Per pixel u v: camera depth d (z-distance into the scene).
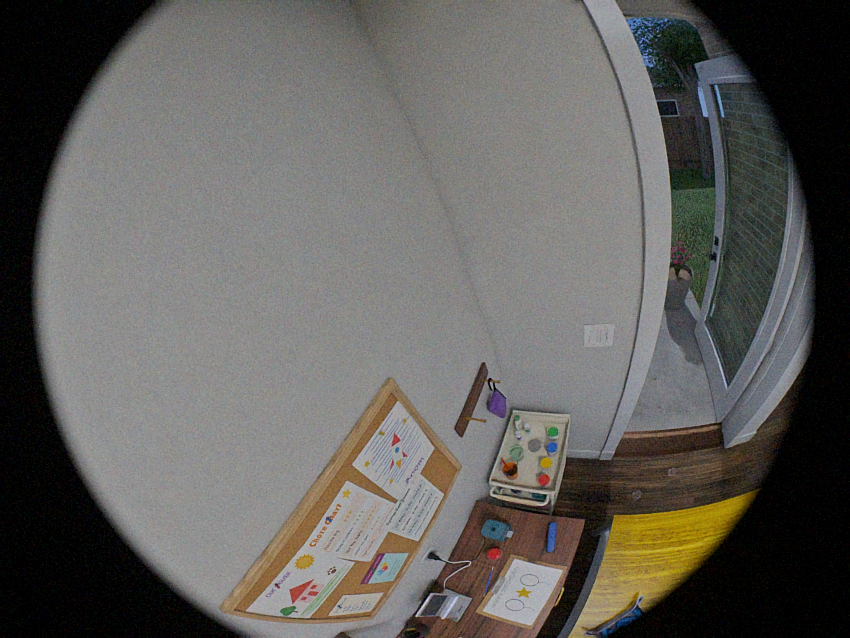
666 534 0.330
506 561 0.623
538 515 0.766
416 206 0.716
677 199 3.590
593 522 0.940
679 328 1.737
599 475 1.213
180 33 0.136
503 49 0.462
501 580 0.539
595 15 0.271
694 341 1.516
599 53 0.351
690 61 1.949
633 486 0.987
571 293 0.809
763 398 0.391
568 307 0.845
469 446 0.903
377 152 0.590
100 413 0.102
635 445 1.224
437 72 0.577
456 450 0.815
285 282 0.388
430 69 0.577
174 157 0.217
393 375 0.587
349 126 0.512
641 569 0.269
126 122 0.128
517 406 1.351
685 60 2.120
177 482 0.170
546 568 0.517
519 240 0.796
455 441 0.812
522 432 1.183
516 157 0.645
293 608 0.184
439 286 0.786
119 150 0.133
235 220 0.315
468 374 0.916
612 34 0.285
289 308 0.391
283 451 0.336
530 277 0.855
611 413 1.038
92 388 0.102
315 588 0.256
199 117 0.237
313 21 0.382
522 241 0.793
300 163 0.412
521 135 0.600
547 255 0.777
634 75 0.328
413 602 0.491
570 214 0.665
